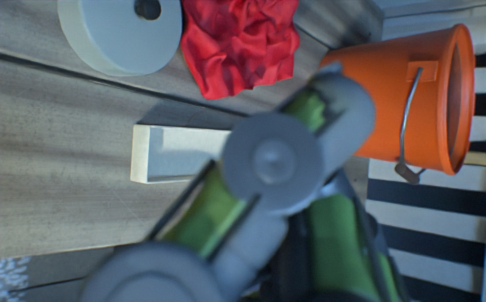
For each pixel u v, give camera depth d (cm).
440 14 99.6
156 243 6.0
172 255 6.0
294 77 56.3
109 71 31.8
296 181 6.8
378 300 6.4
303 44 57.6
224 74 42.5
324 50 62.8
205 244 6.4
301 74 57.7
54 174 30.0
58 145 30.1
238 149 6.8
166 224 7.2
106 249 119.4
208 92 41.8
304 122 7.4
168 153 38.5
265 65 48.5
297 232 7.6
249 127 6.9
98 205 33.1
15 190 27.9
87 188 32.3
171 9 34.0
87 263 114.8
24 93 28.0
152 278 5.8
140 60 31.8
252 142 6.9
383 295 6.5
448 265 106.3
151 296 5.7
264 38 45.1
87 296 5.7
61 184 30.5
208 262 6.2
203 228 6.6
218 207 6.7
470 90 63.4
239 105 47.0
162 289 5.8
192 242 6.5
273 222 6.7
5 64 26.9
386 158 58.4
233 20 43.4
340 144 7.3
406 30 108.8
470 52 60.5
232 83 42.6
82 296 5.7
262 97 50.5
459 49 60.3
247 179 6.7
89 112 32.0
